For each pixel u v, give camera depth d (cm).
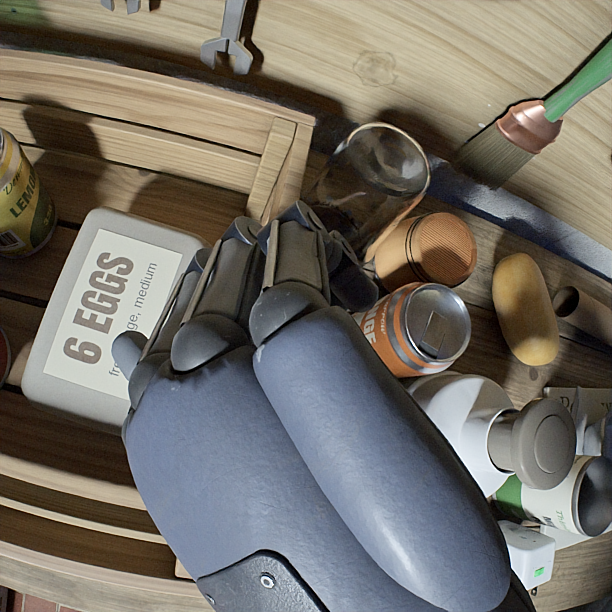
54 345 20.9
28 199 22.3
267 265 7.4
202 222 32.8
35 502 19.5
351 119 34.7
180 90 21.8
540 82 25.0
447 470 5.5
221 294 8.4
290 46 27.8
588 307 40.0
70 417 21.9
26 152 29.6
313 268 7.6
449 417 27.3
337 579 5.2
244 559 5.7
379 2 22.5
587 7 17.8
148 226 24.3
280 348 5.9
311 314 6.0
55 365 20.6
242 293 8.5
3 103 24.0
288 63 29.6
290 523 5.6
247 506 5.8
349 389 5.6
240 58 26.7
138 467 7.7
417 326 24.2
